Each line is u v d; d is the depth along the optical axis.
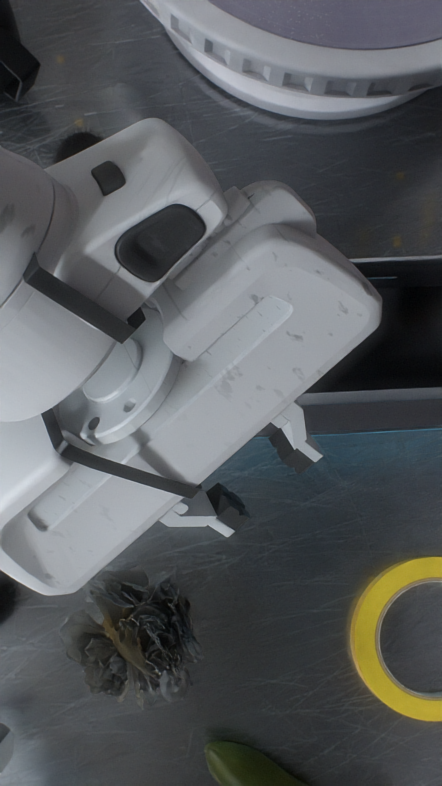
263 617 0.750
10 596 0.727
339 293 0.453
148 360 0.450
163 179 0.395
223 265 0.437
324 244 0.458
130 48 0.794
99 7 0.796
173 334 0.439
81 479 0.470
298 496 0.761
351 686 0.747
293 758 0.739
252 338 0.456
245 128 0.790
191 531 0.754
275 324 0.455
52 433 0.447
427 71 0.635
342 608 0.753
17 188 0.381
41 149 0.782
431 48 0.634
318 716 0.744
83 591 0.746
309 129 0.792
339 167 0.790
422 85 0.661
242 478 0.760
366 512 0.762
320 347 0.467
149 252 0.397
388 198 0.789
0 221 0.372
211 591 0.750
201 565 0.752
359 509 0.762
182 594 0.749
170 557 0.752
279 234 0.434
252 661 0.746
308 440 0.517
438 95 0.800
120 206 0.393
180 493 0.488
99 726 0.736
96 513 0.481
